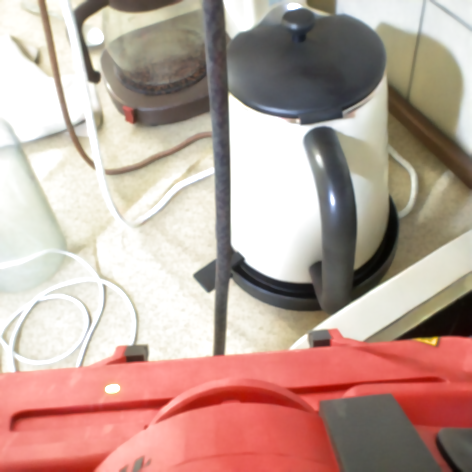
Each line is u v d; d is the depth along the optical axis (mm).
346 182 366
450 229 579
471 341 221
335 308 443
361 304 330
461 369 201
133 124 716
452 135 615
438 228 581
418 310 322
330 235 376
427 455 104
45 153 704
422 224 586
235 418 123
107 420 188
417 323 318
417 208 598
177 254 597
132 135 705
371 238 509
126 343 545
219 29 179
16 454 167
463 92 568
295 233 474
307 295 532
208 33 180
